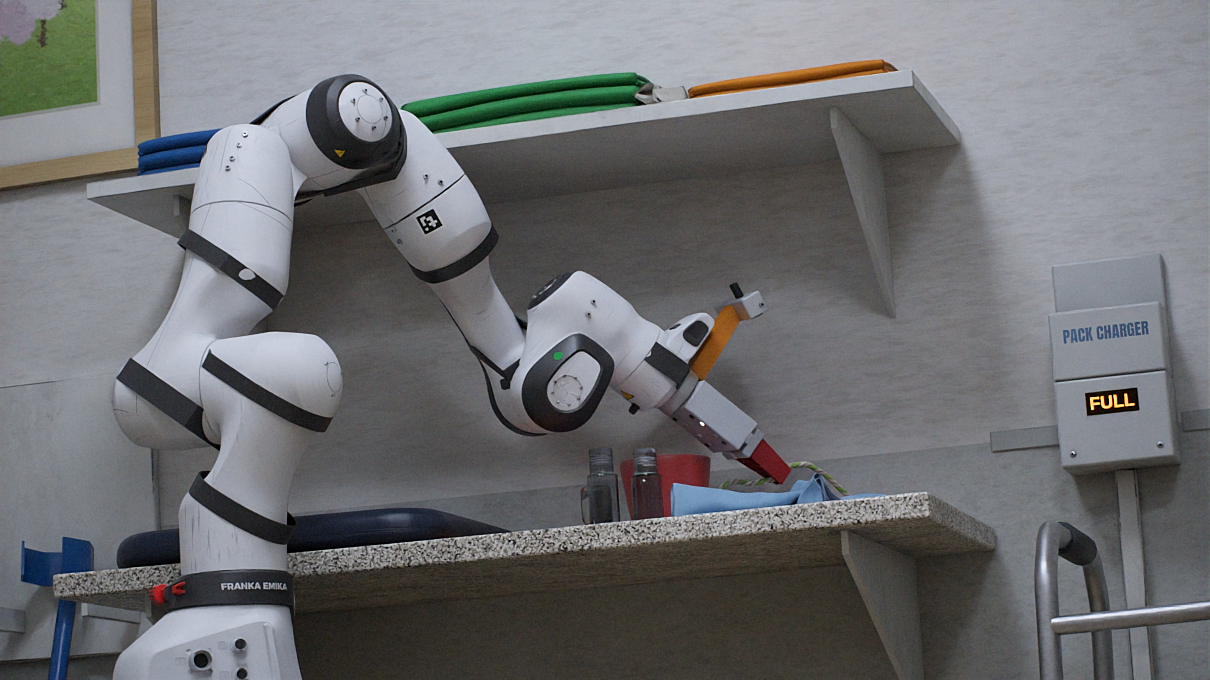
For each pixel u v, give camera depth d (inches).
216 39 150.55
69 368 150.12
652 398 131.59
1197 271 134.18
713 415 132.04
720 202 141.35
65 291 150.86
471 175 138.42
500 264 144.13
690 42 143.04
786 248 140.05
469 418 143.37
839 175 139.84
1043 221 136.64
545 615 140.72
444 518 128.58
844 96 128.22
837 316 138.82
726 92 132.12
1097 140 136.47
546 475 141.79
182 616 116.66
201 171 123.37
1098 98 136.76
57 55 152.78
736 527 121.60
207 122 149.96
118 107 151.24
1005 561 134.73
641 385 131.35
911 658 132.37
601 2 144.71
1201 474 132.71
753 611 137.81
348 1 148.70
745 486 138.85
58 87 152.46
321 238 147.11
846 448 137.72
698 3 143.23
